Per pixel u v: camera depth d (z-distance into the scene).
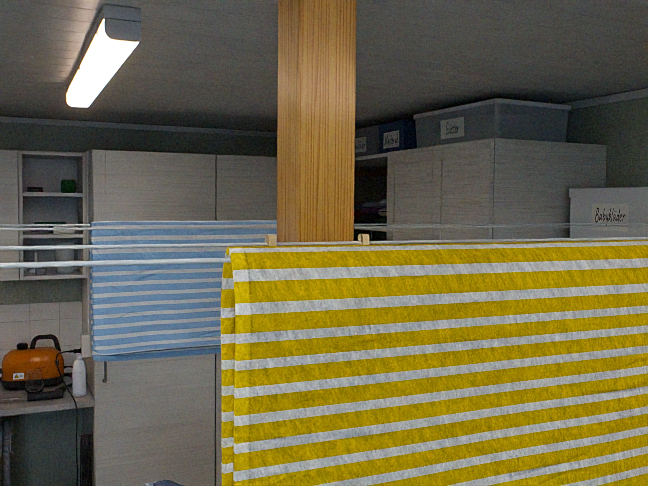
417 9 1.570
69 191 3.515
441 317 0.604
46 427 3.750
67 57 2.128
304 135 1.012
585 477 0.690
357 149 3.715
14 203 3.306
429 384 0.604
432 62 2.147
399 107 3.131
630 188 2.315
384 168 4.281
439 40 1.866
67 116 3.579
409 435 0.598
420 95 2.787
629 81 2.434
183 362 3.440
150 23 1.716
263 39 1.870
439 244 0.626
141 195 3.312
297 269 0.553
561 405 0.672
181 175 3.388
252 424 0.536
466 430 0.625
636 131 2.608
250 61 2.159
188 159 3.398
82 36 1.858
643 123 2.578
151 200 3.333
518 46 1.921
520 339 0.646
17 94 2.864
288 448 0.550
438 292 0.603
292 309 0.544
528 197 2.581
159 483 2.236
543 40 1.849
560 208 2.650
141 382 3.357
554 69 2.236
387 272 0.586
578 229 2.531
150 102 3.054
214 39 1.876
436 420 0.609
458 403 0.619
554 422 0.670
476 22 1.675
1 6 1.580
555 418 0.670
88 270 3.394
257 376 0.536
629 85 2.514
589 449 0.690
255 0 1.518
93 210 3.225
